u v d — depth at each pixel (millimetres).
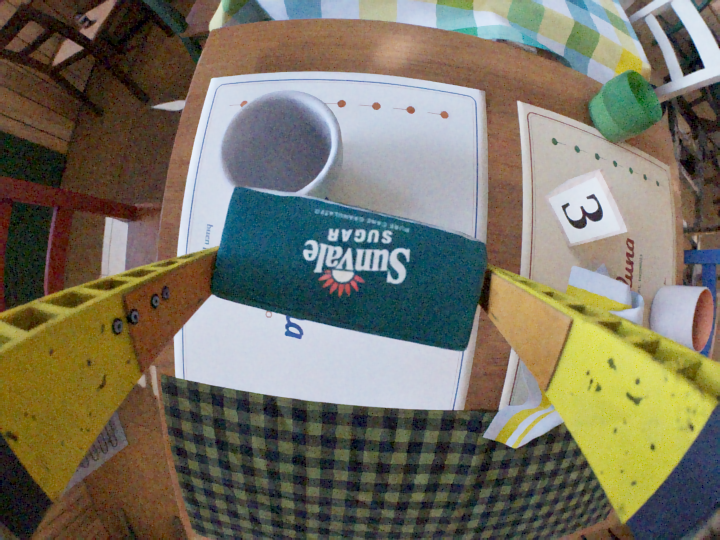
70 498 888
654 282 263
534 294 72
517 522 272
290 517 277
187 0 998
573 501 270
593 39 262
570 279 264
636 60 254
